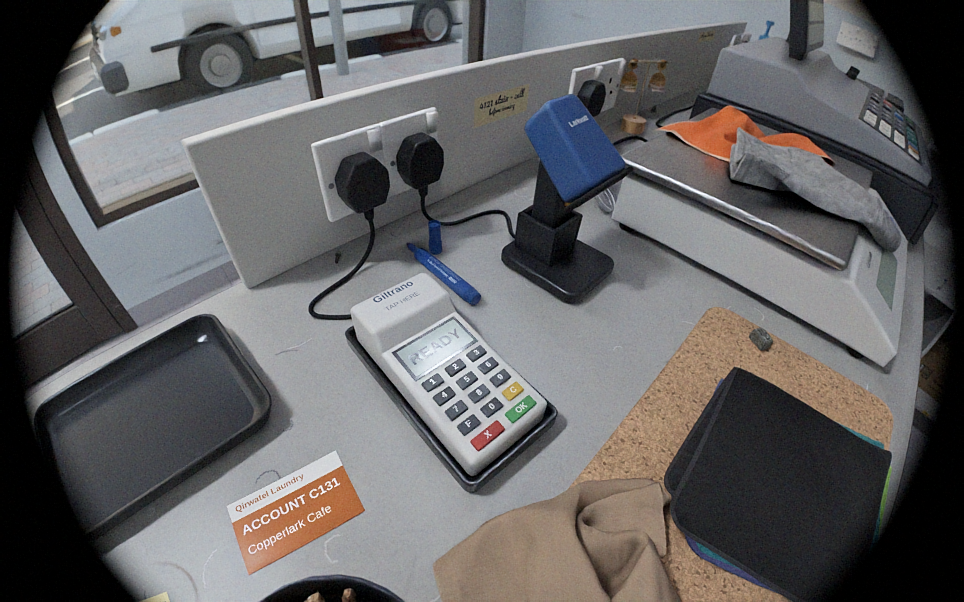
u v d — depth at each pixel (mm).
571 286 431
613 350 393
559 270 450
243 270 414
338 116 402
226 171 350
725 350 395
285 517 268
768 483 270
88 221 1205
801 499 260
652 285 465
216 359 358
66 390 300
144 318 1517
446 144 529
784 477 273
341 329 397
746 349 397
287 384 349
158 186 1386
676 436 326
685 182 440
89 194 1184
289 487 284
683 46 878
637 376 372
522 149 652
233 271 1719
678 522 263
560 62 604
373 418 330
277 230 419
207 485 280
